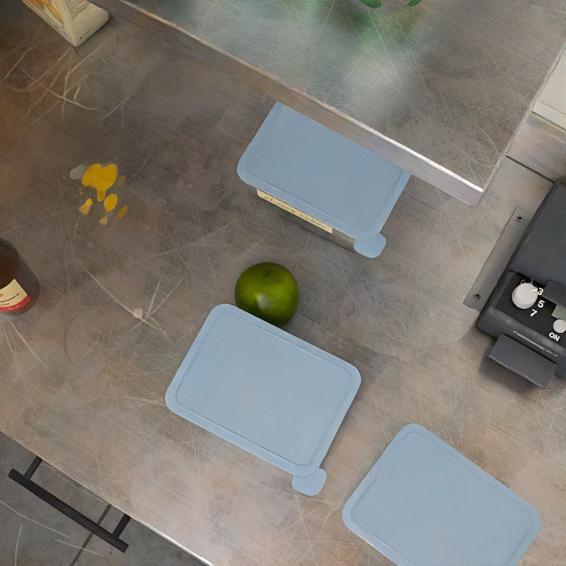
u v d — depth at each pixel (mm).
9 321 1069
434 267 1084
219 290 1078
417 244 1092
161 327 1065
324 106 635
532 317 986
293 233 1098
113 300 1075
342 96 636
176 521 1001
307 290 1077
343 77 640
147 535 1870
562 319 984
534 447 1020
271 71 642
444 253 1089
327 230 1055
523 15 655
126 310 1072
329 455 1021
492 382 1043
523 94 636
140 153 1130
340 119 638
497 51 646
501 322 997
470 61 644
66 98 1154
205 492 1010
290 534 996
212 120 1142
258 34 651
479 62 643
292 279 1019
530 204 1106
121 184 1118
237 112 1145
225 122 1141
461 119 630
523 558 985
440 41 648
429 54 645
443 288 1076
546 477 1010
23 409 1038
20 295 1020
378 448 1022
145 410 1037
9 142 1137
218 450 1023
